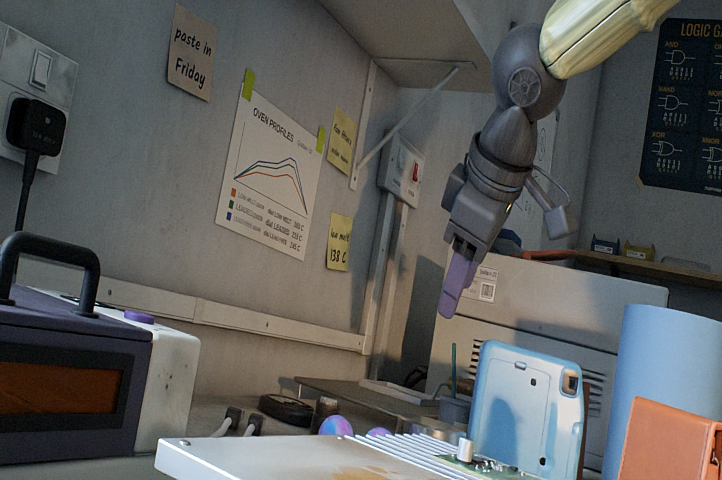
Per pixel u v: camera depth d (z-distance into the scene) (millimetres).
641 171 2751
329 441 321
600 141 2850
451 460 350
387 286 1242
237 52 819
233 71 817
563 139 2395
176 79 730
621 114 2823
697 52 2708
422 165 1290
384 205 1191
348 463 285
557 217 648
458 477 326
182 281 780
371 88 1117
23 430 318
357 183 1118
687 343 666
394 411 808
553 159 2296
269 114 887
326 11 980
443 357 1129
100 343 356
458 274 712
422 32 965
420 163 1281
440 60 1045
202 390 833
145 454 396
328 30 990
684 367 664
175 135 745
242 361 898
